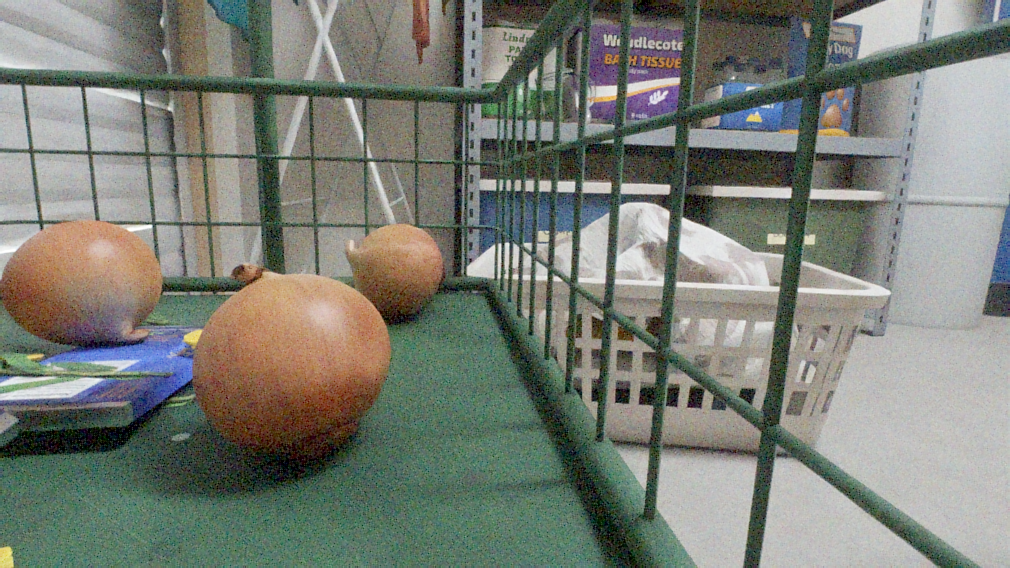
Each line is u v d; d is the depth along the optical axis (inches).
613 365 29.33
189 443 8.91
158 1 46.17
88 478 7.77
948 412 36.39
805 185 3.60
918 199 57.64
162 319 15.91
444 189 63.51
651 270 32.19
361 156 61.35
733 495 25.99
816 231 54.42
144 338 12.53
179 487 7.64
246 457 8.53
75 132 34.90
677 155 5.41
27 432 9.07
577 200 9.20
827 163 70.44
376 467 8.36
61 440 8.84
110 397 8.83
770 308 27.34
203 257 51.98
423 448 9.00
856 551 22.03
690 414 29.68
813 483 27.19
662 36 52.71
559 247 35.59
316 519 7.03
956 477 27.96
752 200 52.41
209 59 48.73
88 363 10.24
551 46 11.52
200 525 6.82
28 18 30.99
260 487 7.71
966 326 59.05
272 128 20.11
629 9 6.86
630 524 6.25
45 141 32.04
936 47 2.58
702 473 27.96
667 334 5.74
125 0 41.46
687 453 30.05
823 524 23.82
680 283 27.22
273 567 6.12
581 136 8.98
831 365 27.92
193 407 10.30
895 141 51.40
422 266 16.25
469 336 15.59
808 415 28.88
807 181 3.58
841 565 21.19
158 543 6.45
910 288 59.45
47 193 32.34
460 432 9.61
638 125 6.36
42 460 8.20
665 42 52.86
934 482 27.44
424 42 45.61
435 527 6.94
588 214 50.28
